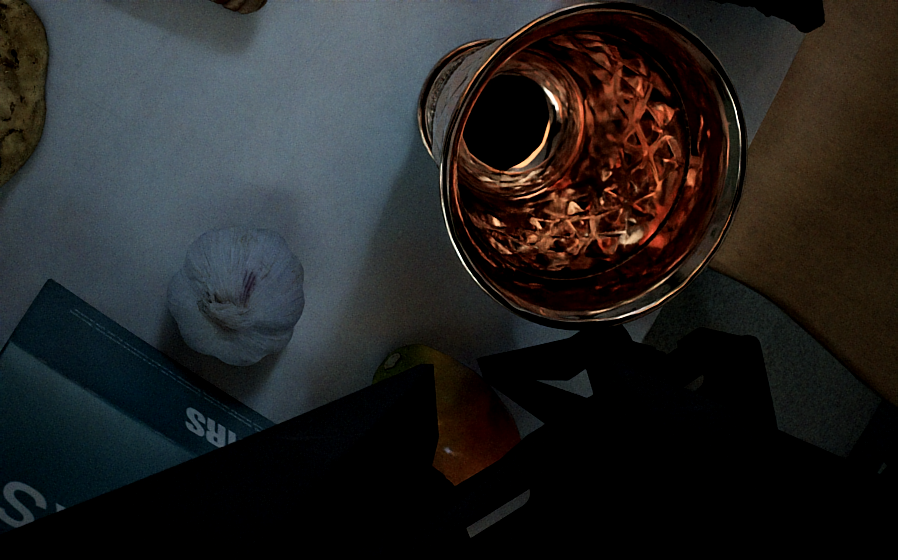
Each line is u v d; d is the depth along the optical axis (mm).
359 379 335
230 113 294
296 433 71
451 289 335
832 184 677
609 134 285
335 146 307
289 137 302
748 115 351
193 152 294
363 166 312
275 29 290
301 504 56
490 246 236
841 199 666
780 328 1323
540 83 299
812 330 640
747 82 347
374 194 316
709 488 56
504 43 198
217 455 65
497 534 213
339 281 322
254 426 312
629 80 259
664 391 80
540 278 237
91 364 260
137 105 284
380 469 75
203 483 59
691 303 1259
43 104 269
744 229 704
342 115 305
